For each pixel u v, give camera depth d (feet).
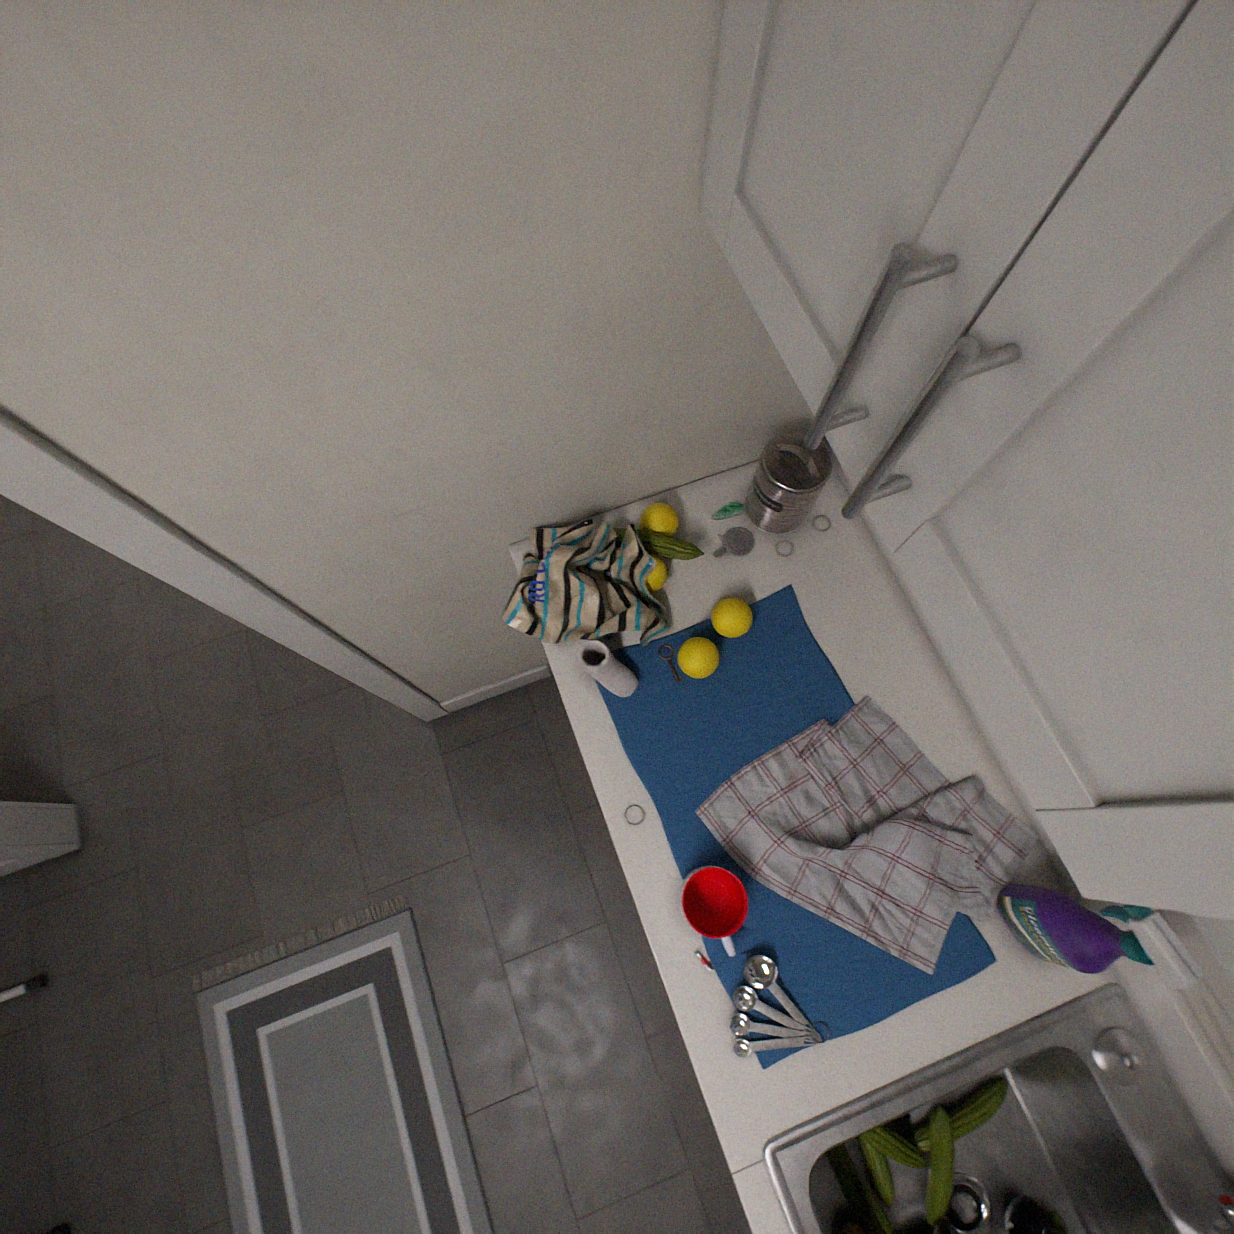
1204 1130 2.705
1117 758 1.190
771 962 2.904
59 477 2.019
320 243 1.696
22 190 1.365
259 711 6.360
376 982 5.592
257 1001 5.558
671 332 2.505
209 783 6.151
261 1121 5.288
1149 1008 2.768
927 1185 3.297
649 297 2.294
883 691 3.327
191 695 6.418
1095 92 0.811
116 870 5.920
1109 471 1.003
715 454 3.540
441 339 2.130
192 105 1.338
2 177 1.334
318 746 6.247
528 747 6.219
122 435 2.023
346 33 1.321
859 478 1.654
